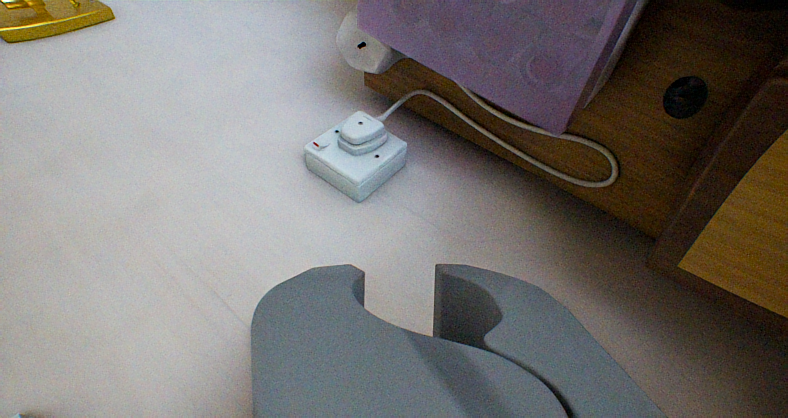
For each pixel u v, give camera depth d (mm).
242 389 348
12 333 376
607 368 78
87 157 525
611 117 406
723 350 385
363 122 491
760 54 310
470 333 126
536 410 66
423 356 81
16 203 472
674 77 351
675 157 386
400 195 499
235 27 760
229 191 495
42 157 522
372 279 422
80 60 673
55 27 714
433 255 444
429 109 560
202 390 346
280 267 428
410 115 604
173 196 486
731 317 407
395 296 410
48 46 696
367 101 623
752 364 379
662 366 372
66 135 551
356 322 94
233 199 486
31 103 593
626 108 392
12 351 367
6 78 629
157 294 403
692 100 344
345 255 440
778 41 302
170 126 570
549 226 476
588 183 458
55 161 518
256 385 72
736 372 373
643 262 447
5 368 358
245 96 620
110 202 477
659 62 352
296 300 106
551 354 83
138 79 642
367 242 452
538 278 430
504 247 454
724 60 323
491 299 111
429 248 450
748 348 388
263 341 85
